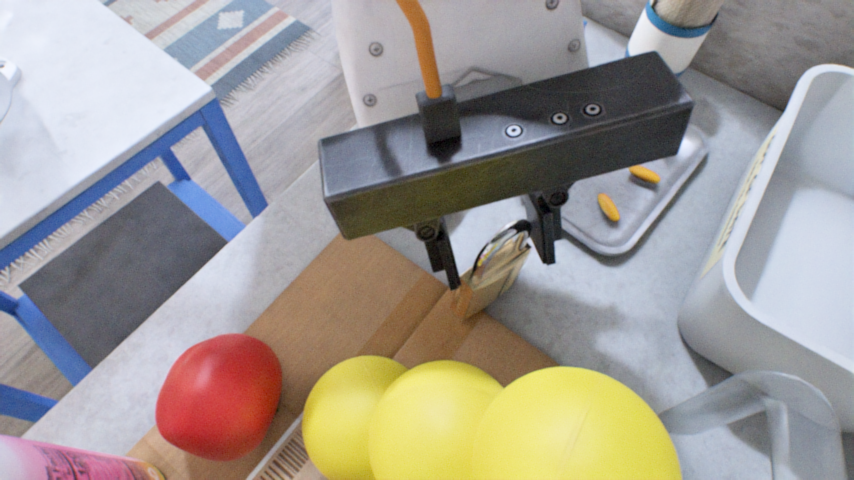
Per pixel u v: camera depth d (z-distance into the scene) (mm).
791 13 374
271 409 270
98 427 301
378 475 204
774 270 355
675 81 171
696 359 326
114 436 299
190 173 1454
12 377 1182
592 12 472
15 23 712
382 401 216
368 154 176
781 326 247
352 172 172
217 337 270
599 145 172
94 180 607
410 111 209
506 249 314
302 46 1697
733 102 429
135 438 299
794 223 373
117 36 704
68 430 300
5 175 594
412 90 204
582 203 378
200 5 1777
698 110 424
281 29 1728
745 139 411
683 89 169
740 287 349
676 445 302
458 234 366
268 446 293
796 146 379
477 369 222
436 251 284
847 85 333
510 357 320
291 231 364
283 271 350
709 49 430
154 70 676
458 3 186
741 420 309
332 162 176
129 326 987
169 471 286
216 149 759
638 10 444
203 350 261
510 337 326
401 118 183
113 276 1035
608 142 172
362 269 346
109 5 1768
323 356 318
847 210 379
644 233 369
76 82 663
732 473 295
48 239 1349
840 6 352
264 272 349
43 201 579
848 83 332
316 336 324
